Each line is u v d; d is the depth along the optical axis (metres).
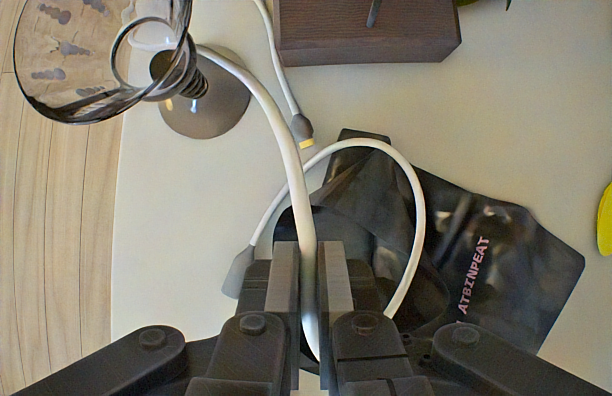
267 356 0.076
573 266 0.288
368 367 0.072
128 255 0.308
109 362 0.072
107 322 1.305
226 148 0.300
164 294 0.308
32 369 1.337
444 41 0.244
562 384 0.062
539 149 0.289
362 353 0.076
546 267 0.290
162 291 0.308
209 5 0.294
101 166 1.275
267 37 0.294
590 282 0.292
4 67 1.275
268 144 0.298
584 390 0.059
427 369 0.078
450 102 0.291
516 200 0.292
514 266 0.268
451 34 0.241
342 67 0.293
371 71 0.292
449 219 0.274
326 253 0.115
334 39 0.245
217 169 0.301
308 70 0.294
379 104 0.293
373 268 0.294
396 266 0.287
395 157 0.254
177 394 0.076
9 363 1.343
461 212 0.273
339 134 0.288
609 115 0.284
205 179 0.302
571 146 0.287
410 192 0.293
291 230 0.282
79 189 1.283
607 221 0.286
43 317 1.318
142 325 0.310
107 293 1.298
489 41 0.286
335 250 0.117
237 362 0.074
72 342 1.317
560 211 0.291
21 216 1.301
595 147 0.286
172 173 0.303
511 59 0.286
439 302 0.245
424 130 0.293
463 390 0.074
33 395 0.060
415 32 0.242
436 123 0.292
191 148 0.301
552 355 0.297
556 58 0.284
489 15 0.285
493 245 0.277
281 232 0.280
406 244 0.237
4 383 1.353
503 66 0.287
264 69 0.295
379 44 0.247
